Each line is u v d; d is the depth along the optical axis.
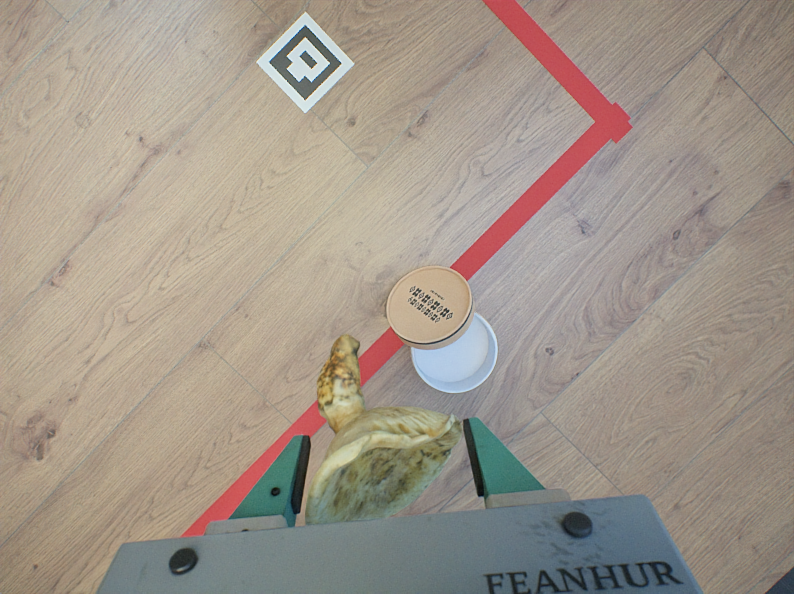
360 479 0.185
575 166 0.498
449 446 0.203
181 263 0.502
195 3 0.482
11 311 0.504
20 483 0.519
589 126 0.495
